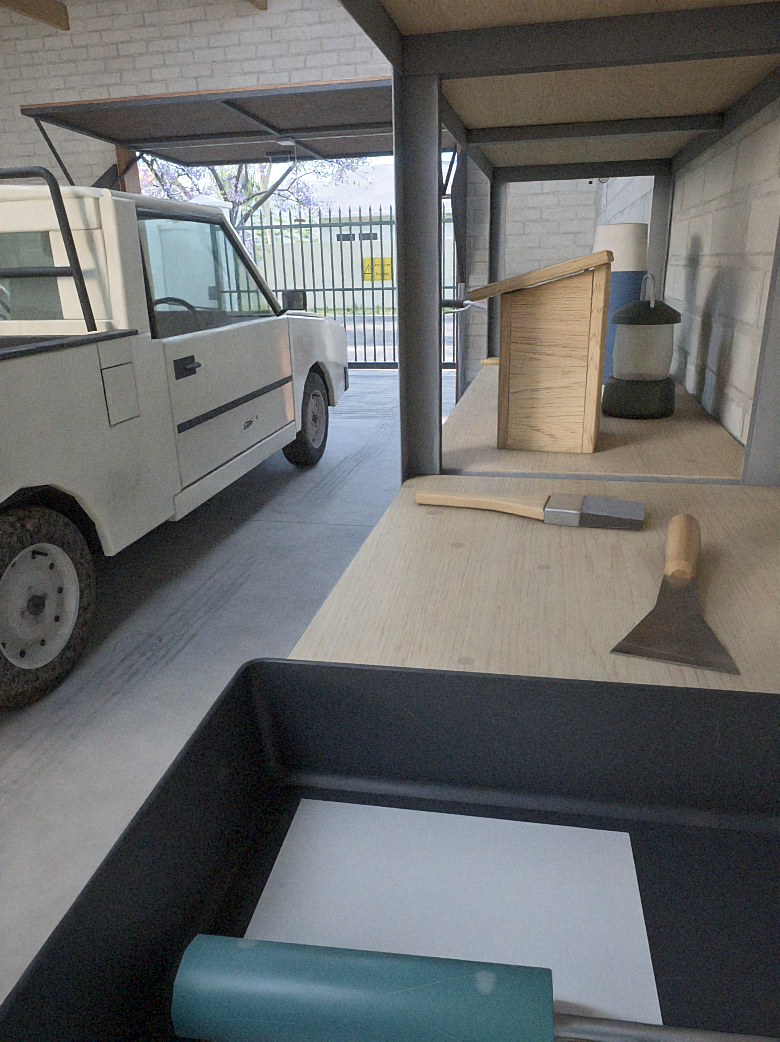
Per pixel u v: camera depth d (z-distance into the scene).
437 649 0.449
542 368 0.871
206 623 2.588
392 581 0.547
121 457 2.421
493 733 0.314
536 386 0.881
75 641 2.260
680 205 1.489
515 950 0.248
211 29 4.973
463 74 0.703
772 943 0.249
